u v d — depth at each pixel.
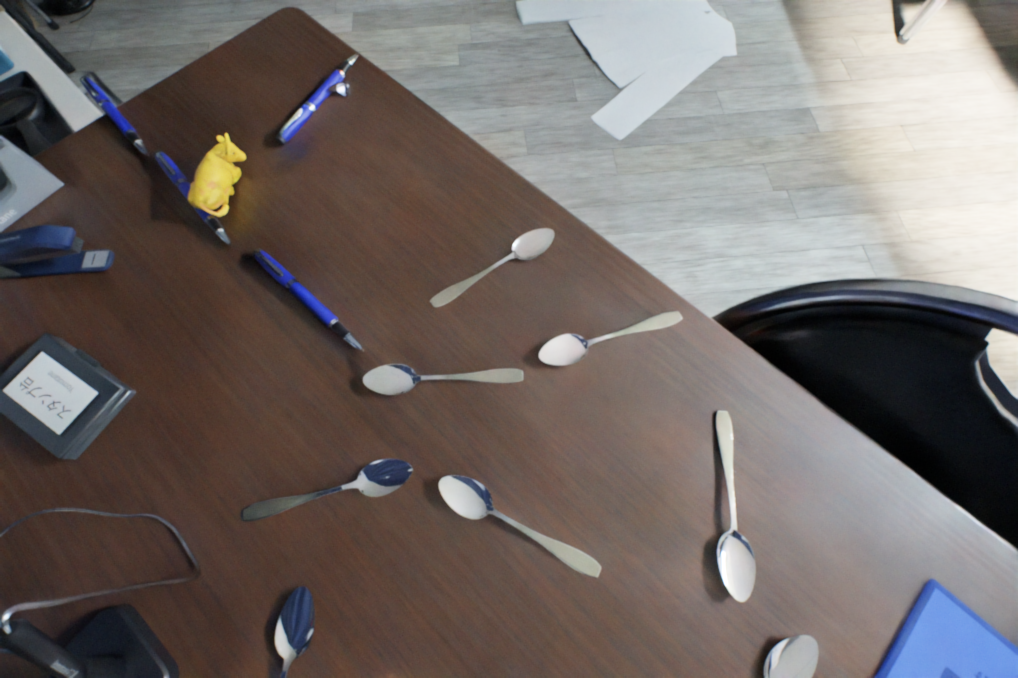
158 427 0.342
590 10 1.583
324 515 0.318
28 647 0.191
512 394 0.349
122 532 0.315
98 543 0.312
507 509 0.318
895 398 0.341
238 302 0.380
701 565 0.304
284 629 0.290
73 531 0.315
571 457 0.331
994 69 1.468
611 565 0.305
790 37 1.531
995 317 0.295
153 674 0.274
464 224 0.407
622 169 1.330
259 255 0.382
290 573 0.305
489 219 0.409
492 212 0.412
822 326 0.353
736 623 0.292
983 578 0.300
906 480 0.323
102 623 0.284
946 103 1.415
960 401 0.318
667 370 0.355
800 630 0.290
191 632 0.292
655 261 1.214
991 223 1.249
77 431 0.326
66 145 0.446
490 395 0.349
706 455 0.331
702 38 1.525
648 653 0.286
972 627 0.288
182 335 0.369
